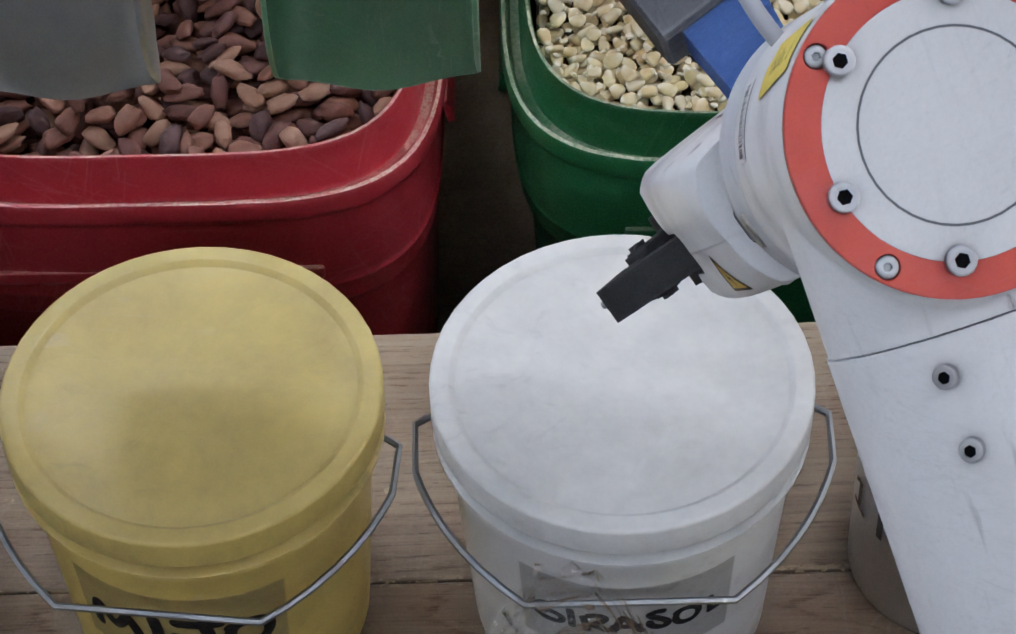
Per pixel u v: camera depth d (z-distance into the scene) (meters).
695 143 0.816
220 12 1.658
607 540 1.208
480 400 1.258
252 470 1.236
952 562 0.650
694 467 1.229
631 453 1.235
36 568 1.405
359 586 1.335
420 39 1.204
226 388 1.266
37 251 1.610
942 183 0.628
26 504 1.255
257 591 1.256
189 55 1.651
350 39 1.204
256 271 1.315
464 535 1.333
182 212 1.576
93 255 1.612
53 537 1.242
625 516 1.209
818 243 0.645
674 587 1.253
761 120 0.670
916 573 0.663
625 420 1.247
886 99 0.627
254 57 1.647
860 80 0.627
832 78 0.627
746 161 0.705
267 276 1.313
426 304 1.779
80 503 1.225
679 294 1.298
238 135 1.628
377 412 1.253
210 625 1.268
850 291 0.651
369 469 1.262
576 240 1.319
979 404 0.638
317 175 1.581
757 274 0.790
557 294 1.300
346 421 1.253
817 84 0.627
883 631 1.363
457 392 1.262
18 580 1.400
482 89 2.573
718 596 1.222
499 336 1.284
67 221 1.582
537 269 1.310
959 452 0.639
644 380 1.262
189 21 1.669
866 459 0.669
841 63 0.623
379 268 1.644
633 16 0.846
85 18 1.196
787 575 1.388
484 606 1.340
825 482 1.254
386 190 1.592
